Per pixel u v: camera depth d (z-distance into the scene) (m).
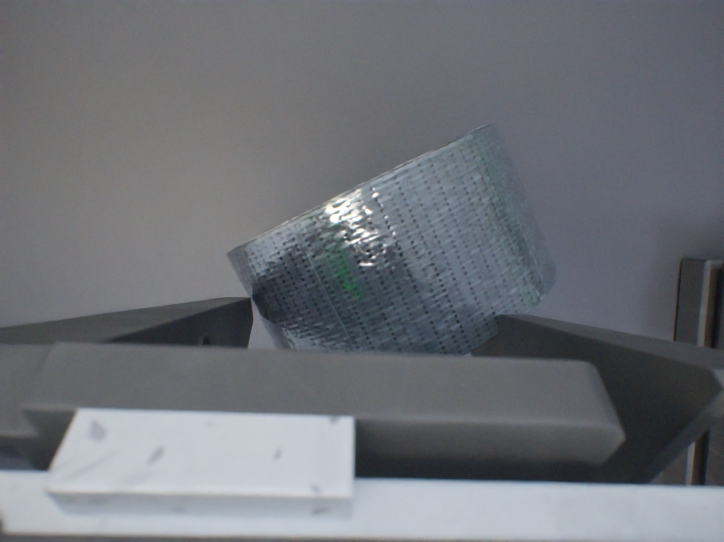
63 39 0.189
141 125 0.196
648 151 0.217
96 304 0.204
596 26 0.207
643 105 0.214
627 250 0.222
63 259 0.200
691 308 0.218
